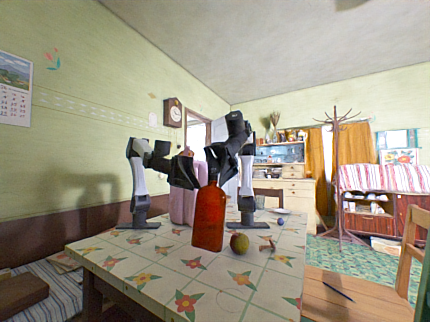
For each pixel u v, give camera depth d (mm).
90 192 1412
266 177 3081
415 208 737
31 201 1113
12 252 1003
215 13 1628
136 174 809
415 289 1410
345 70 2580
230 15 1650
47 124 1192
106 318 818
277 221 817
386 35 1903
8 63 1041
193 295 368
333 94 2925
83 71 1393
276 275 436
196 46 2066
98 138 1477
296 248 583
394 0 1507
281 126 3353
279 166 3272
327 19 1697
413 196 2025
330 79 2839
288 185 2783
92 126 1439
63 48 1283
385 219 2143
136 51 1832
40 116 1162
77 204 1331
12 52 1060
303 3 1532
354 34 1887
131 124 1755
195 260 508
